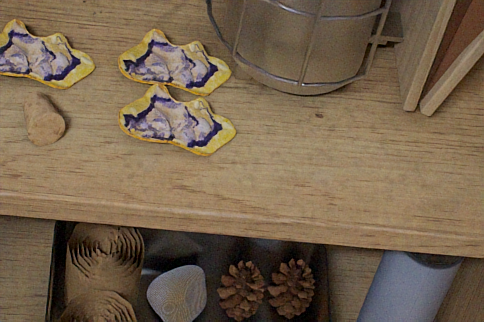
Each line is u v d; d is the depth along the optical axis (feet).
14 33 2.456
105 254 3.463
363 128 2.538
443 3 2.309
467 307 3.530
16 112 2.396
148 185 2.340
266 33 2.417
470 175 2.508
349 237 2.390
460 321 3.583
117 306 3.311
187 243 3.619
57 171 2.321
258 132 2.478
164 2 2.671
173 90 2.509
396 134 2.544
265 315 3.690
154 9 2.651
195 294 3.575
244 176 2.397
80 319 3.283
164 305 3.524
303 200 2.385
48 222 3.775
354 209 2.394
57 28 2.562
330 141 2.498
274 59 2.452
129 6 2.643
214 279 3.737
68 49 2.494
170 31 2.617
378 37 2.390
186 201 2.332
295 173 2.426
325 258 3.590
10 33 2.459
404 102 2.522
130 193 2.319
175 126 2.425
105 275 3.354
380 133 2.538
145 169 2.363
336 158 2.471
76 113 2.422
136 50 2.533
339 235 2.385
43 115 2.305
